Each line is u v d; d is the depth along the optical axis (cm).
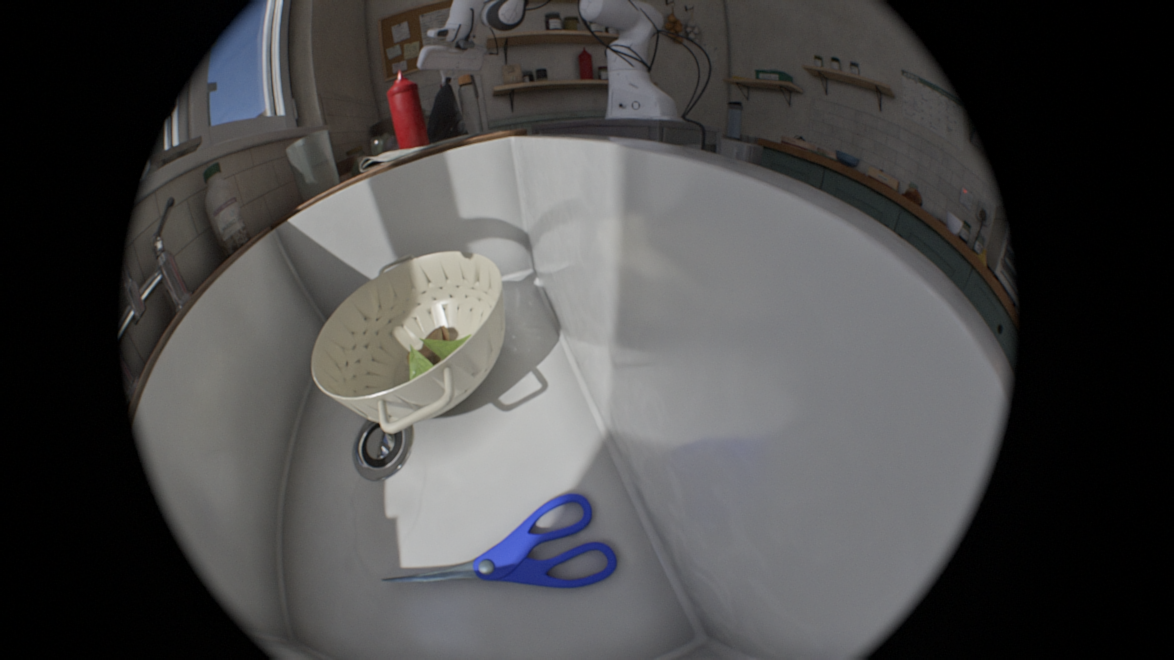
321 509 16.1
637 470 17.5
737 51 104.7
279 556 9.2
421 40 74.4
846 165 58.9
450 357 18.4
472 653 8.5
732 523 7.1
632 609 11.7
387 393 16.2
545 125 59.5
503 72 96.2
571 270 21.6
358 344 28.2
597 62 111.0
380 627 8.3
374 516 17.0
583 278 18.9
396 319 33.5
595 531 17.0
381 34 61.3
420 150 33.7
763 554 5.3
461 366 20.0
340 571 11.5
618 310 14.2
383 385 27.8
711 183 5.6
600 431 23.9
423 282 34.3
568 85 109.6
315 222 27.9
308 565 10.4
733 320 6.3
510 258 44.3
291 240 27.2
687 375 9.1
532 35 82.5
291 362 26.5
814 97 76.9
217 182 11.5
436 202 34.5
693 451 9.6
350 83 58.8
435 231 37.1
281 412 21.6
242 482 10.2
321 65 35.3
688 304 8.1
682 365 9.3
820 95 72.1
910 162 37.9
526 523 17.0
